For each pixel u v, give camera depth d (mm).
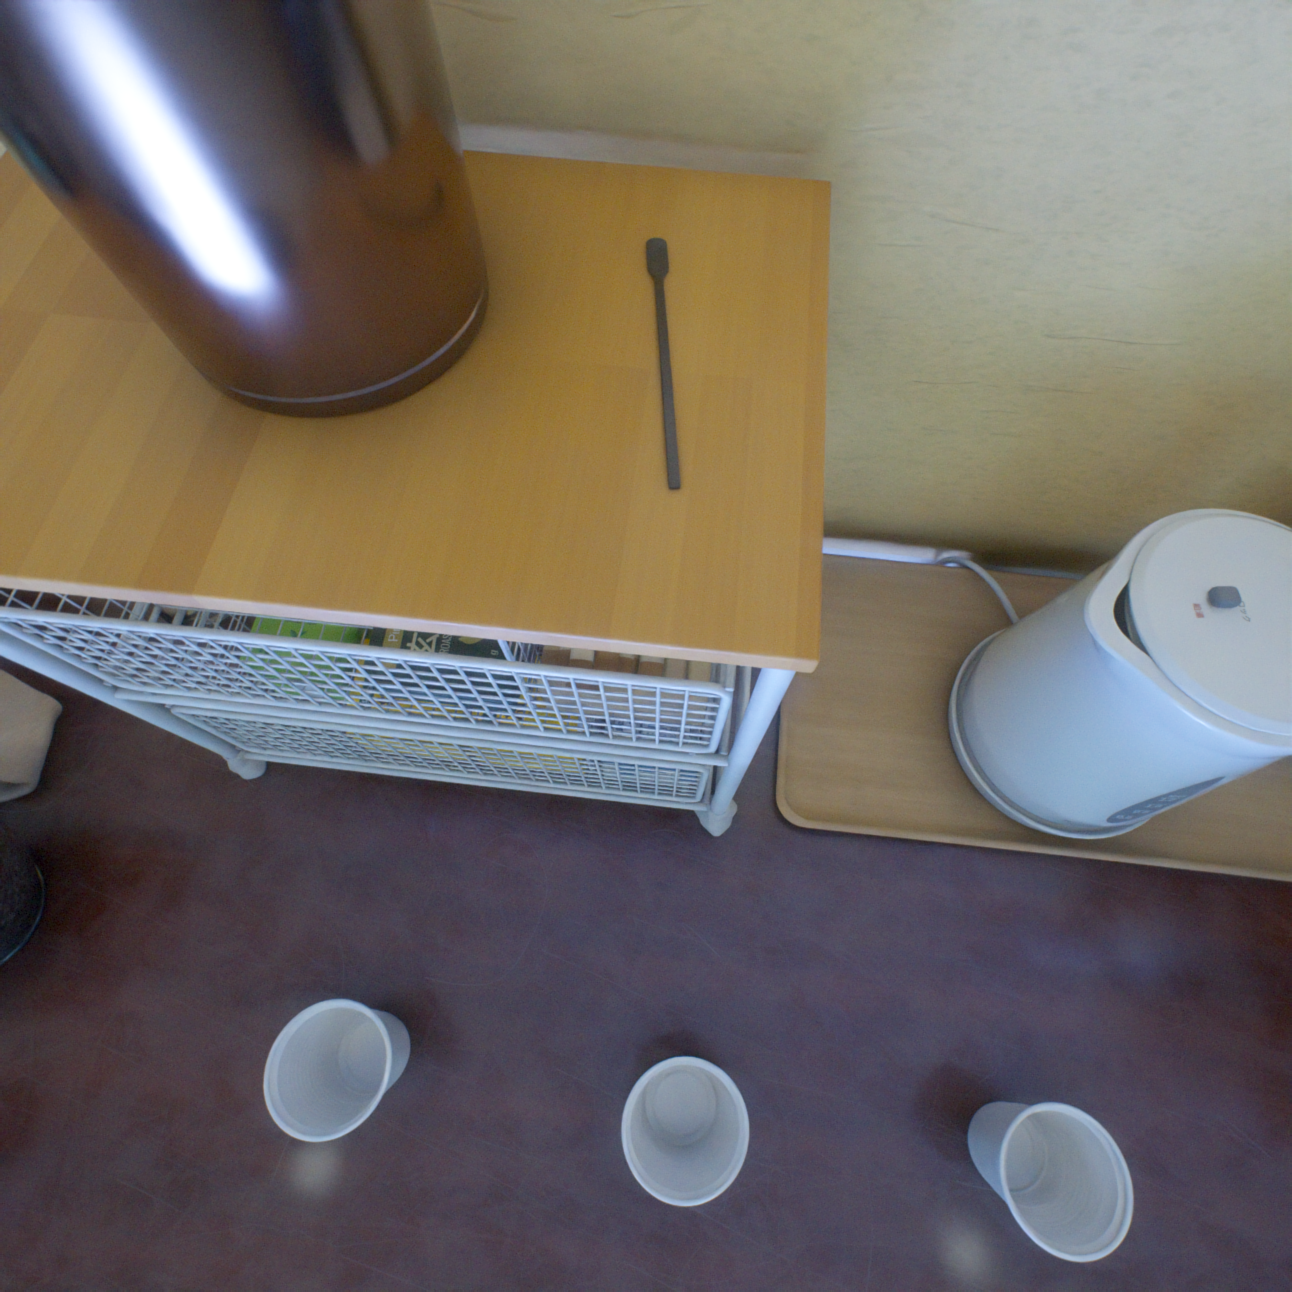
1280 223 350
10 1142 456
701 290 300
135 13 155
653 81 323
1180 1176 453
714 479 262
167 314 231
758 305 296
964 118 322
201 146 178
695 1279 430
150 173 182
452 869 522
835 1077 472
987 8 286
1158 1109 467
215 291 215
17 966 494
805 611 242
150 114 171
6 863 449
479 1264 433
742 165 352
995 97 314
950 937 506
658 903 514
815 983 494
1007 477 543
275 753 519
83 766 549
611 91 329
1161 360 430
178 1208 443
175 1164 451
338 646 302
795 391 279
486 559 248
